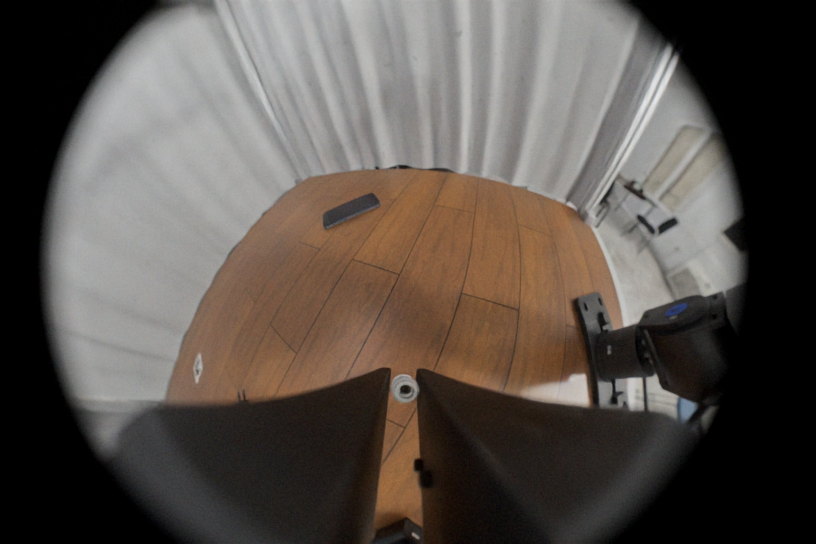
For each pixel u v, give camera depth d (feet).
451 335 0.484
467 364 0.415
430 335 0.500
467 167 1.083
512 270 0.564
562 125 0.376
